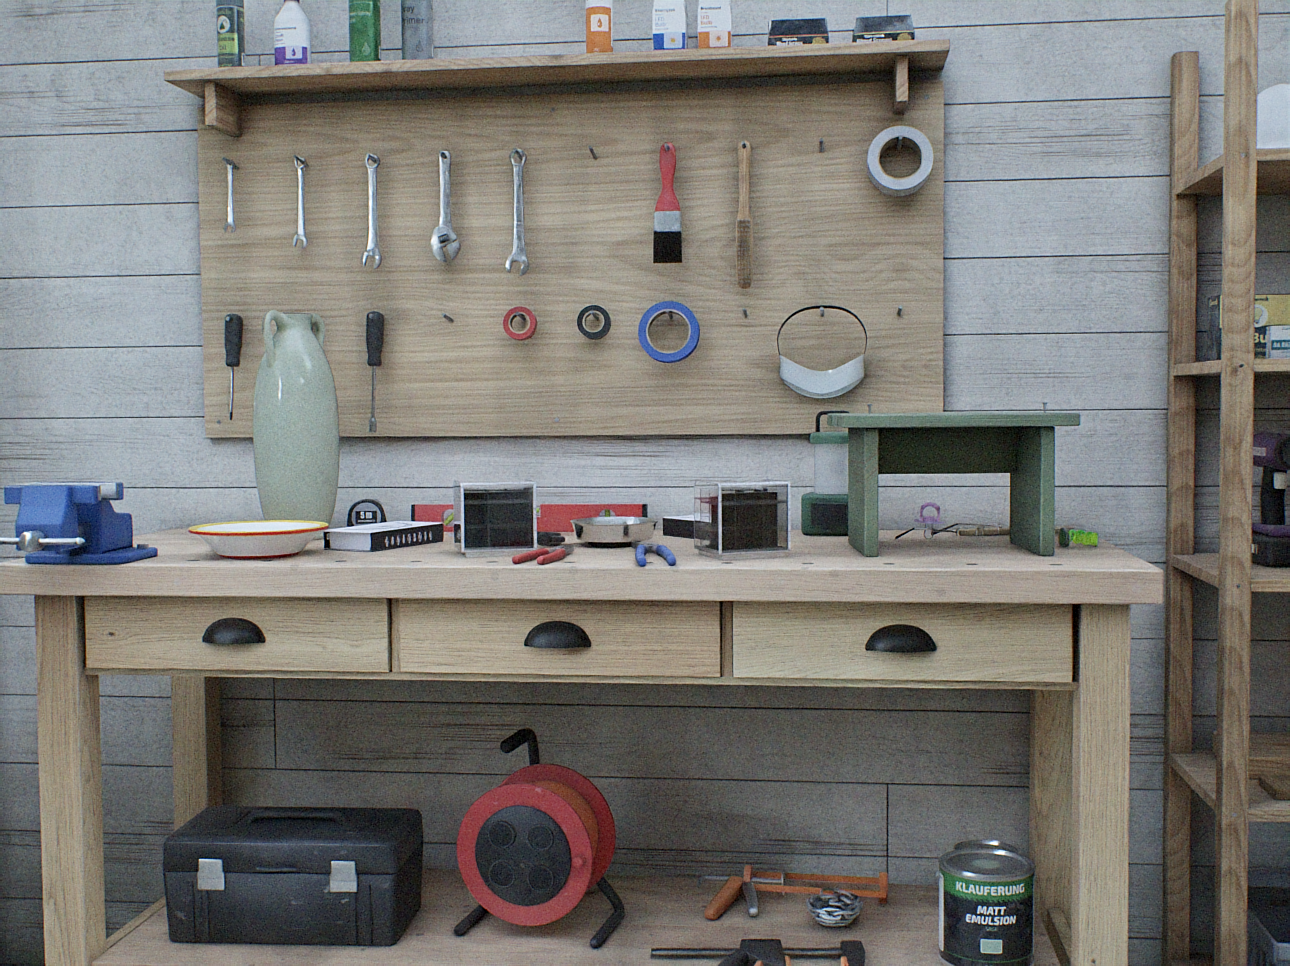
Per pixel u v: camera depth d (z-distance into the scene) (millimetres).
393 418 2785
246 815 2535
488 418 2762
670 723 2772
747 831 2766
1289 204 2582
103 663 2306
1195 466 2626
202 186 2808
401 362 2777
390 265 2770
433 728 2832
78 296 2875
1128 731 2102
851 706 2727
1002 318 2655
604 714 2787
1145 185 2611
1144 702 2660
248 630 2257
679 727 2770
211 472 2860
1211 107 2590
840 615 2156
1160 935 2679
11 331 2897
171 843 2408
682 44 2584
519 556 2183
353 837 2401
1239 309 2218
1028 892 2262
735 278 2689
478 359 2758
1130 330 2628
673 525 2599
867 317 2663
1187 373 2476
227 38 2693
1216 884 2295
